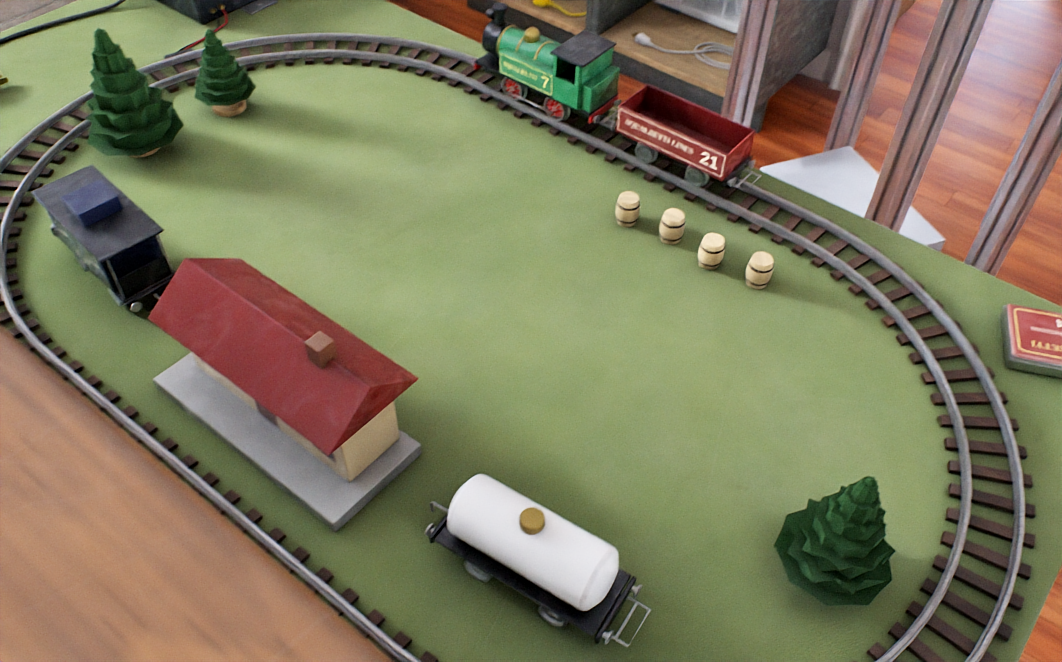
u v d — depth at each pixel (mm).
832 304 788
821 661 575
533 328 760
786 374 734
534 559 547
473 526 562
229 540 198
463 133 942
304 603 189
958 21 1091
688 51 2210
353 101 976
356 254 815
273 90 986
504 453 675
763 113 2147
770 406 711
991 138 2199
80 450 213
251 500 642
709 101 2221
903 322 763
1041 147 1346
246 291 647
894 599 604
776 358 745
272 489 649
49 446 214
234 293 637
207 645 182
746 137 839
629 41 2251
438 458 670
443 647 574
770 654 577
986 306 792
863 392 723
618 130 887
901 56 2442
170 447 665
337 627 186
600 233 843
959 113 2267
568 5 2364
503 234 838
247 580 192
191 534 199
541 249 826
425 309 772
